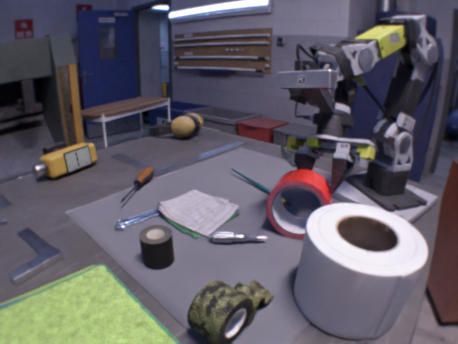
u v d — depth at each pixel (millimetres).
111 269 415
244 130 2770
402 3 2320
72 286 357
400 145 541
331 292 291
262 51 2926
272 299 365
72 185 690
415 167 2449
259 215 569
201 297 292
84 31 3803
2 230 484
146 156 898
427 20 2131
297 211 584
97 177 740
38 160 2167
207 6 3122
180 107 3987
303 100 471
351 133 2810
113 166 816
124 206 592
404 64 536
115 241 477
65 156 722
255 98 3182
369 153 436
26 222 519
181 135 1053
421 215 564
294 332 313
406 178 583
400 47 464
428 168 3284
